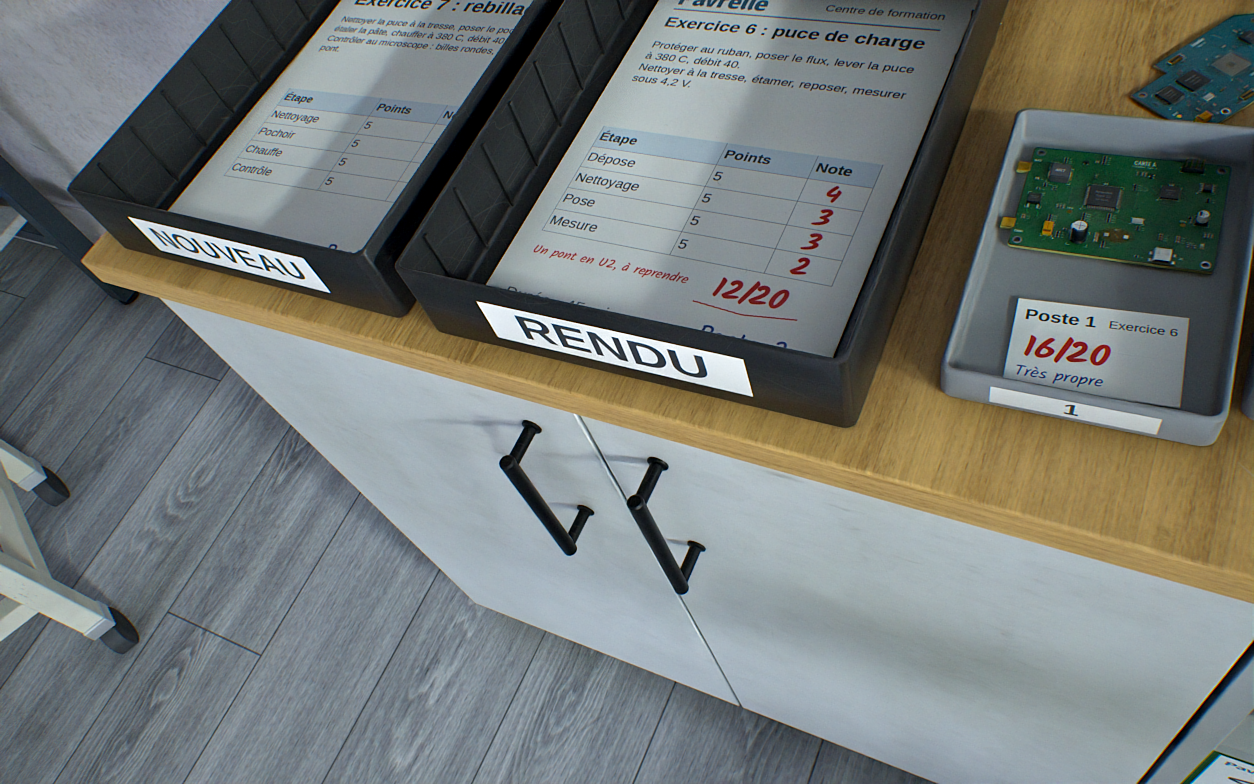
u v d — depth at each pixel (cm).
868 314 45.2
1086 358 46.9
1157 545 42.0
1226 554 41.1
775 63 63.2
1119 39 57.8
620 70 66.5
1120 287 48.7
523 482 65.8
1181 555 41.5
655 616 95.7
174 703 141.5
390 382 70.7
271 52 77.0
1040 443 45.7
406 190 56.9
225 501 159.0
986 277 50.9
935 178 52.6
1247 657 51.6
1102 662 59.3
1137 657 56.6
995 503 44.7
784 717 109.7
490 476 79.8
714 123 61.6
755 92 62.2
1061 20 59.7
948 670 72.6
